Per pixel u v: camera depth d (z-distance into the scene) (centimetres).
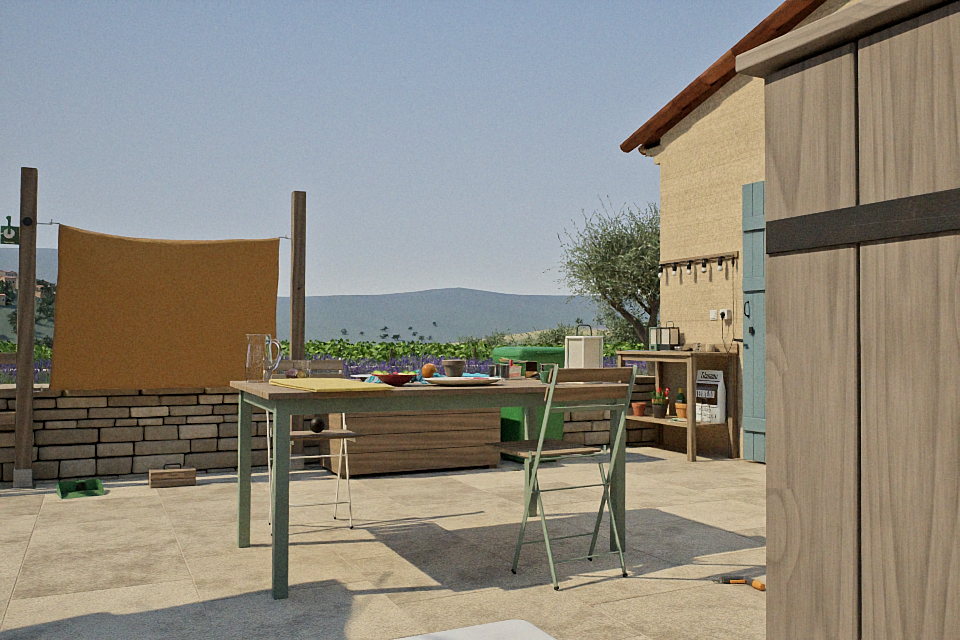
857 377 74.6
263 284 557.0
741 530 388.5
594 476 543.7
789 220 81.5
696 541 366.7
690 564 328.5
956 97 66.0
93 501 448.8
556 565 326.3
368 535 375.0
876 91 72.9
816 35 77.0
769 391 84.1
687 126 695.0
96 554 338.0
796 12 577.2
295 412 286.5
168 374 528.1
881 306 72.2
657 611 270.7
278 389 298.0
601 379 305.5
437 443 555.1
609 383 354.7
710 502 456.6
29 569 314.9
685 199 695.9
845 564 75.2
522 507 440.6
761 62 83.5
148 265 523.4
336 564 325.9
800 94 80.9
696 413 655.2
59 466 511.1
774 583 83.0
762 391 599.9
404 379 321.6
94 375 508.2
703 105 676.9
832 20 75.3
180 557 334.5
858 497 74.4
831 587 76.5
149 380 522.8
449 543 361.0
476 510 432.1
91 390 516.3
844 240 75.4
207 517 410.6
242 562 327.8
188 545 354.2
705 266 662.7
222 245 545.4
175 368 530.1
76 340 504.0
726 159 651.1
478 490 490.3
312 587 295.5
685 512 429.4
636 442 715.3
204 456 547.1
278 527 281.7
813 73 79.5
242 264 550.6
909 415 69.5
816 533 78.3
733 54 624.2
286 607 272.7
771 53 82.1
